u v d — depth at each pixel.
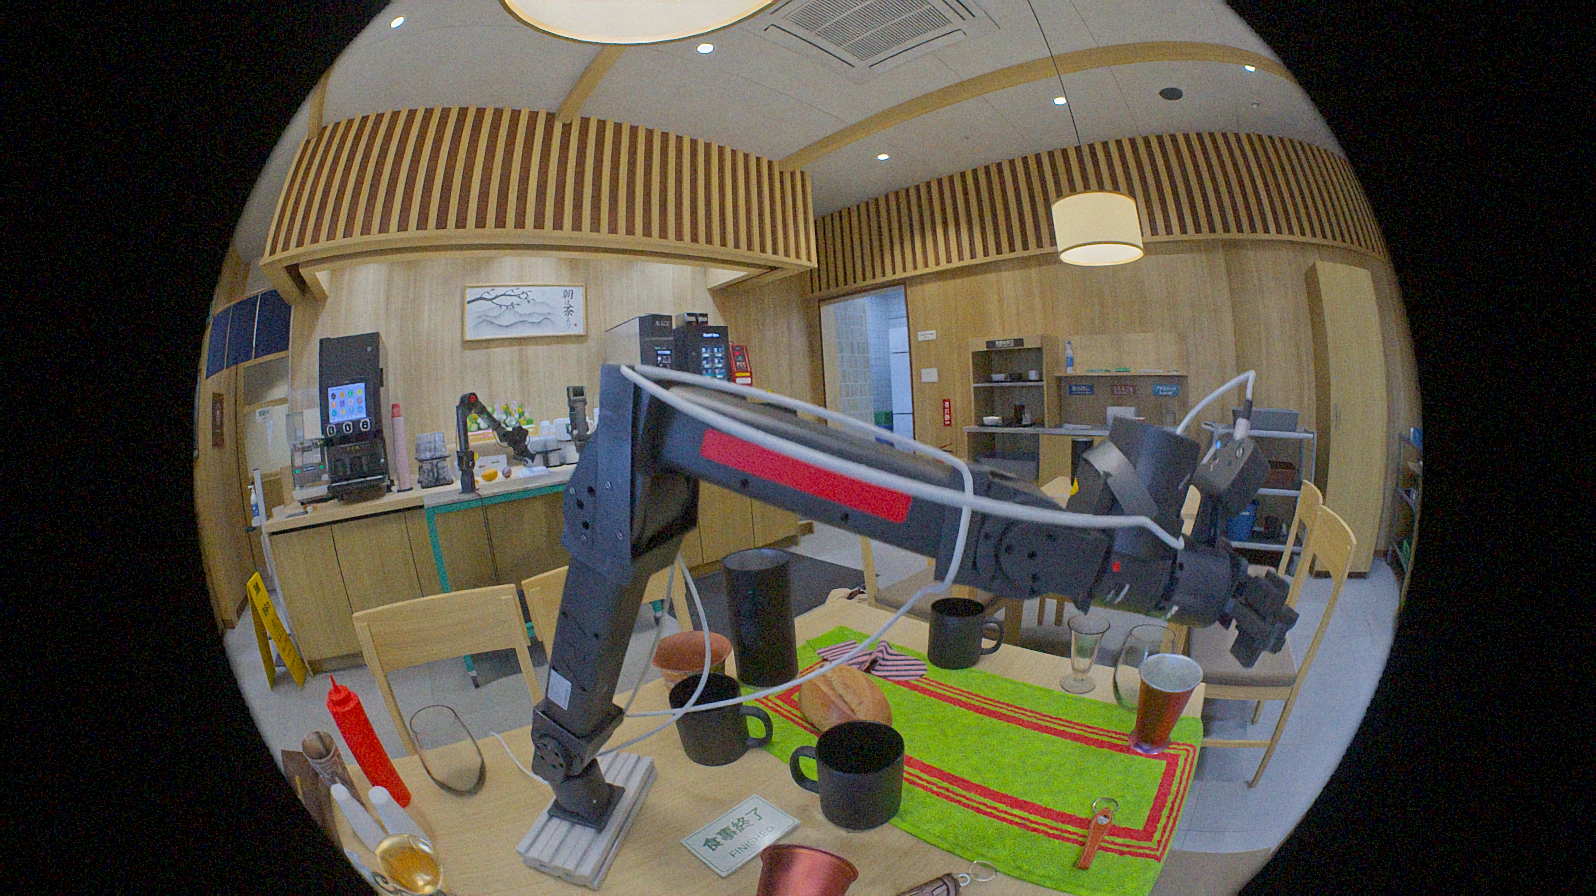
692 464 0.282
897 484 0.169
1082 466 0.276
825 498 0.270
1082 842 0.312
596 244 2.566
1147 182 2.488
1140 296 2.796
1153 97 1.865
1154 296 2.718
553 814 0.362
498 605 0.892
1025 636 2.036
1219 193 2.112
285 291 1.455
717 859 0.358
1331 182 1.193
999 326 3.655
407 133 1.521
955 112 2.592
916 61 2.039
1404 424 1.065
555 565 2.419
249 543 1.844
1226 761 0.868
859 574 3.043
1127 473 0.233
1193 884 0.289
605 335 3.495
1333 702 0.709
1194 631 1.054
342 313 2.052
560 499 2.440
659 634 0.379
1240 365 2.324
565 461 2.791
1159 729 0.399
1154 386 2.815
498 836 0.333
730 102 2.438
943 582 0.261
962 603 0.767
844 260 4.626
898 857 0.356
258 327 1.471
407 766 0.390
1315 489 1.003
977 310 3.770
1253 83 1.104
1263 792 0.620
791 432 0.269
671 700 0.534
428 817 0.315
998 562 0.253
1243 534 2.171
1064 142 2.801
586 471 0.280
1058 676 0.631
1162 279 2.647
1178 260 2.524
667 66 1.958
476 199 1.919
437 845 0.276
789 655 0.696
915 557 3.282
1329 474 1.585
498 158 1.954
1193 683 0.402
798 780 0.458
